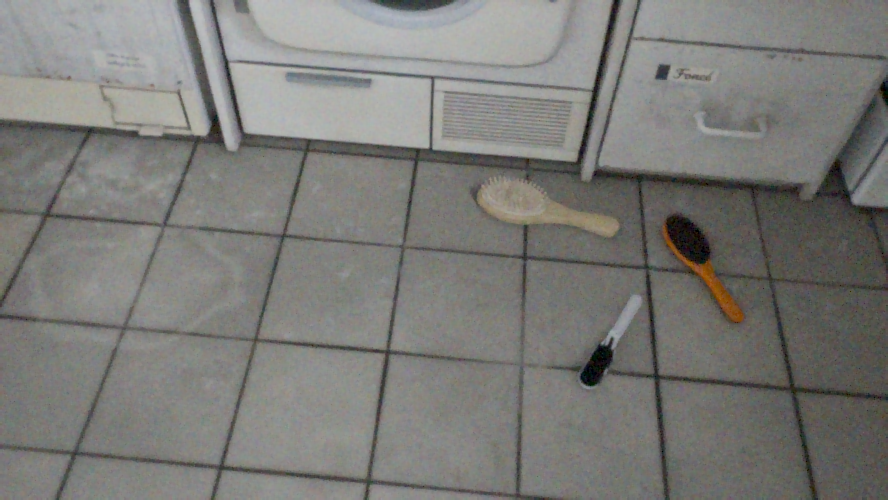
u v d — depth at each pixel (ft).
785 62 3.780
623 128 4.198
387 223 4.388
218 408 3.678
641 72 3.899
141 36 4.055
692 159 4.332
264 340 3.915
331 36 3.917
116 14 3.959
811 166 4.297
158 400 3.693
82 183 4.495
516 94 4.256
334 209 4.437
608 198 4.554
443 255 4.265
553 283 4.175
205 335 3.921
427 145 4.611
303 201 4.466
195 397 3.708
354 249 4.270
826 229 4.464
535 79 4.186
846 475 3.577
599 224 4.368
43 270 4.120
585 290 4.154
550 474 3.535
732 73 3.857
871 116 4.259
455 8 3.727
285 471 3.505
